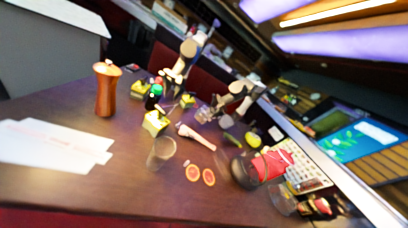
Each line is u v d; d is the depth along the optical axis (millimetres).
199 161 450
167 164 367
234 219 353
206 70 1260
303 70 4870
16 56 447
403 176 1584
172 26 1406
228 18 4405
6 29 392
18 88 514
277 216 460
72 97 357
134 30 1122
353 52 1935
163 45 1083
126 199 252
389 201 1630
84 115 337
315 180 603
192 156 449
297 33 2522
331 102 3514
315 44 2411
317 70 4037
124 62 1315
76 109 337
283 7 2081
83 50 561
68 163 243
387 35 1365
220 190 404
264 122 1089
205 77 1278
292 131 810
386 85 2482
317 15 1903
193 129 586
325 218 524
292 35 2660
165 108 588
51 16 426
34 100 294
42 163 223
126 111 434
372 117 2680
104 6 1006
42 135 250
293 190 591
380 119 2565
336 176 540
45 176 213
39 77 532
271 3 2190
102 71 276
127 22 1081
